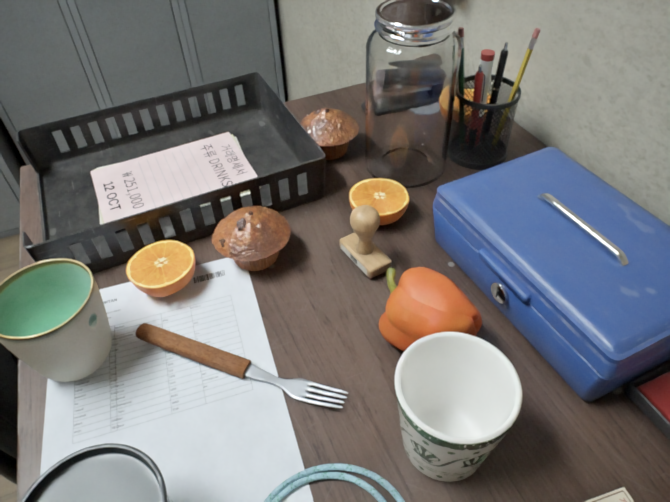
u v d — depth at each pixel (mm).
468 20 825
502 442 441
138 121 768
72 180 723
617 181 649
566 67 669
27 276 484
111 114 745
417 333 461
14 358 857
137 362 512
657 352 431
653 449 432
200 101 789
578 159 698
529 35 712
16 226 1736
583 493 410
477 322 474
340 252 608
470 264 552
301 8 1530
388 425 456
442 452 366
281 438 451
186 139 785
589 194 537
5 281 470
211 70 1761
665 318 425
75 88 1628
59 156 750
